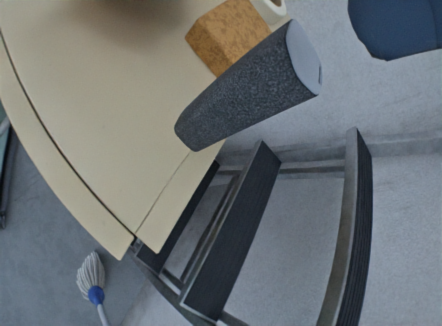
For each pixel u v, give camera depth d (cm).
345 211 22.8
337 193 43.2
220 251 32.5
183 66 13.3
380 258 25.1
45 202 54.0
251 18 16.6
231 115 8.6
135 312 65.3
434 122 25.0
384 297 19.9
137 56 10.8
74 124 7.8
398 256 22.2
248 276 45.8
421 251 18.7
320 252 36.4
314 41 33.4
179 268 69.1
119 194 9.1
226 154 60.5
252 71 6.6
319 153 40.7
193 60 14.0
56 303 45.6
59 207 58.8
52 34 6.6
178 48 13.2
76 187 8.4
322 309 16.4
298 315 29.7
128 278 74.5
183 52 13.5
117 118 9.6
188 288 27.7
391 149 29.1
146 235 9.7
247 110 7.9
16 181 43.9
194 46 13.7
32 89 5.9
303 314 29.2
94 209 9.0
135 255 41.9
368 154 30.8
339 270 18.1
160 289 35.8
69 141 7.5
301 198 51.7
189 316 28.0
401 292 17.8
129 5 10.6
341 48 31.1
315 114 44.7
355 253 18.8
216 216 51.1
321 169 40.9
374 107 34.2
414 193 25.8
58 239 55.4
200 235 75.8
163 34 12.4
